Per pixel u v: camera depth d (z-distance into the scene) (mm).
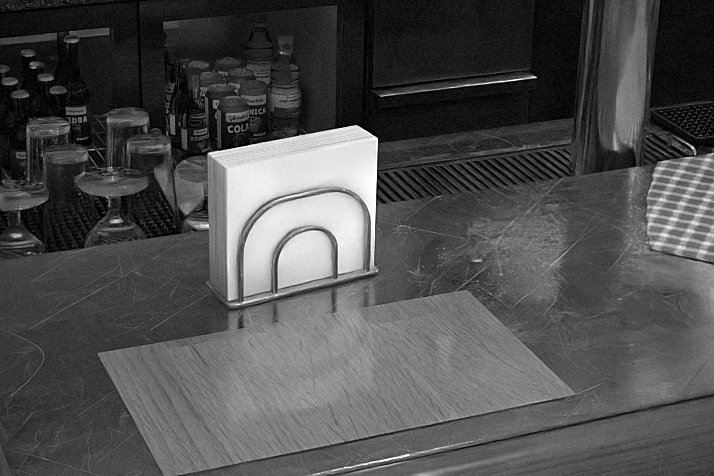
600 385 1245
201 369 1251
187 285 1388
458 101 3159
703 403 1215
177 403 1203
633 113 1669
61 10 2798
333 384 1234
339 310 1351
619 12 1619
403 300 1371
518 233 1503
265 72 3380
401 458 1145
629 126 1674
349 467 1131
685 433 1191
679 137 2011
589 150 1692
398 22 3035
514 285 1402
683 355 1292
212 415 1188
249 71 3324
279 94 3243
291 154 1330
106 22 2839
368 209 1393
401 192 1896
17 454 1136
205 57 3435
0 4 2717
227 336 1302
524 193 1591
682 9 3295
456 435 1173
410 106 3120
